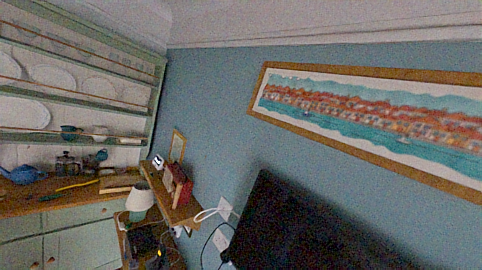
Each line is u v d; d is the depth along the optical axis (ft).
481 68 0.894
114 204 3.790
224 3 2.590
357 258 0.989
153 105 4.226
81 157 3.799
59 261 3.445
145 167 3.325
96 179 3.803
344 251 1.038
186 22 3.559
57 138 3.329
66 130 3.292
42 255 3.159
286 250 1.319
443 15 0.955
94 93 3.614
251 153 2.052
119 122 4.228
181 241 3.264
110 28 3.448
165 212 2.387
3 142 2.729
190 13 3.415
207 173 2.723
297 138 1.629
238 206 2.173
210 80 2.786
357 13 1.317
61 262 3.482
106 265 4.277
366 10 1.276
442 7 1.003
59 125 3.484
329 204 1.398
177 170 2.834
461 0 0.953
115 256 4.382
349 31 1.302
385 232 1.139
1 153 3.100
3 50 2.664
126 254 2.883
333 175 1.386
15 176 3.021
